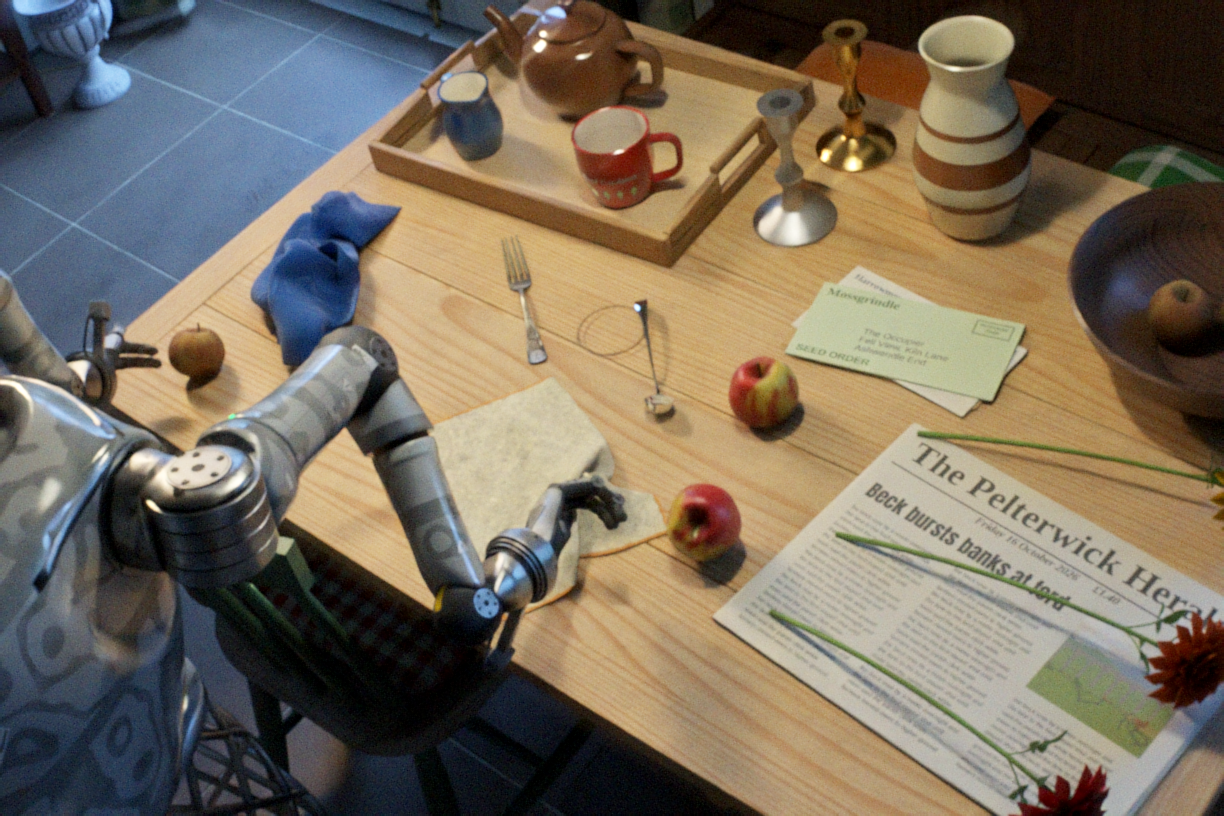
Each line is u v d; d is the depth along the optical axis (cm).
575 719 227.4
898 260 170.4
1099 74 223.4
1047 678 131.0
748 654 139.3
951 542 142.8
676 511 143.8
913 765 128.5
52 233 336.8
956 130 159.7
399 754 177.5
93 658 105.0
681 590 145.5
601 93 191.7
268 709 205.4
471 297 179.1
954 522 144.3
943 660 134.4
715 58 195.4
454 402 168.0
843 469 151.8
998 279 165.6
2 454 109.0
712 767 132.1
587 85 190.5
